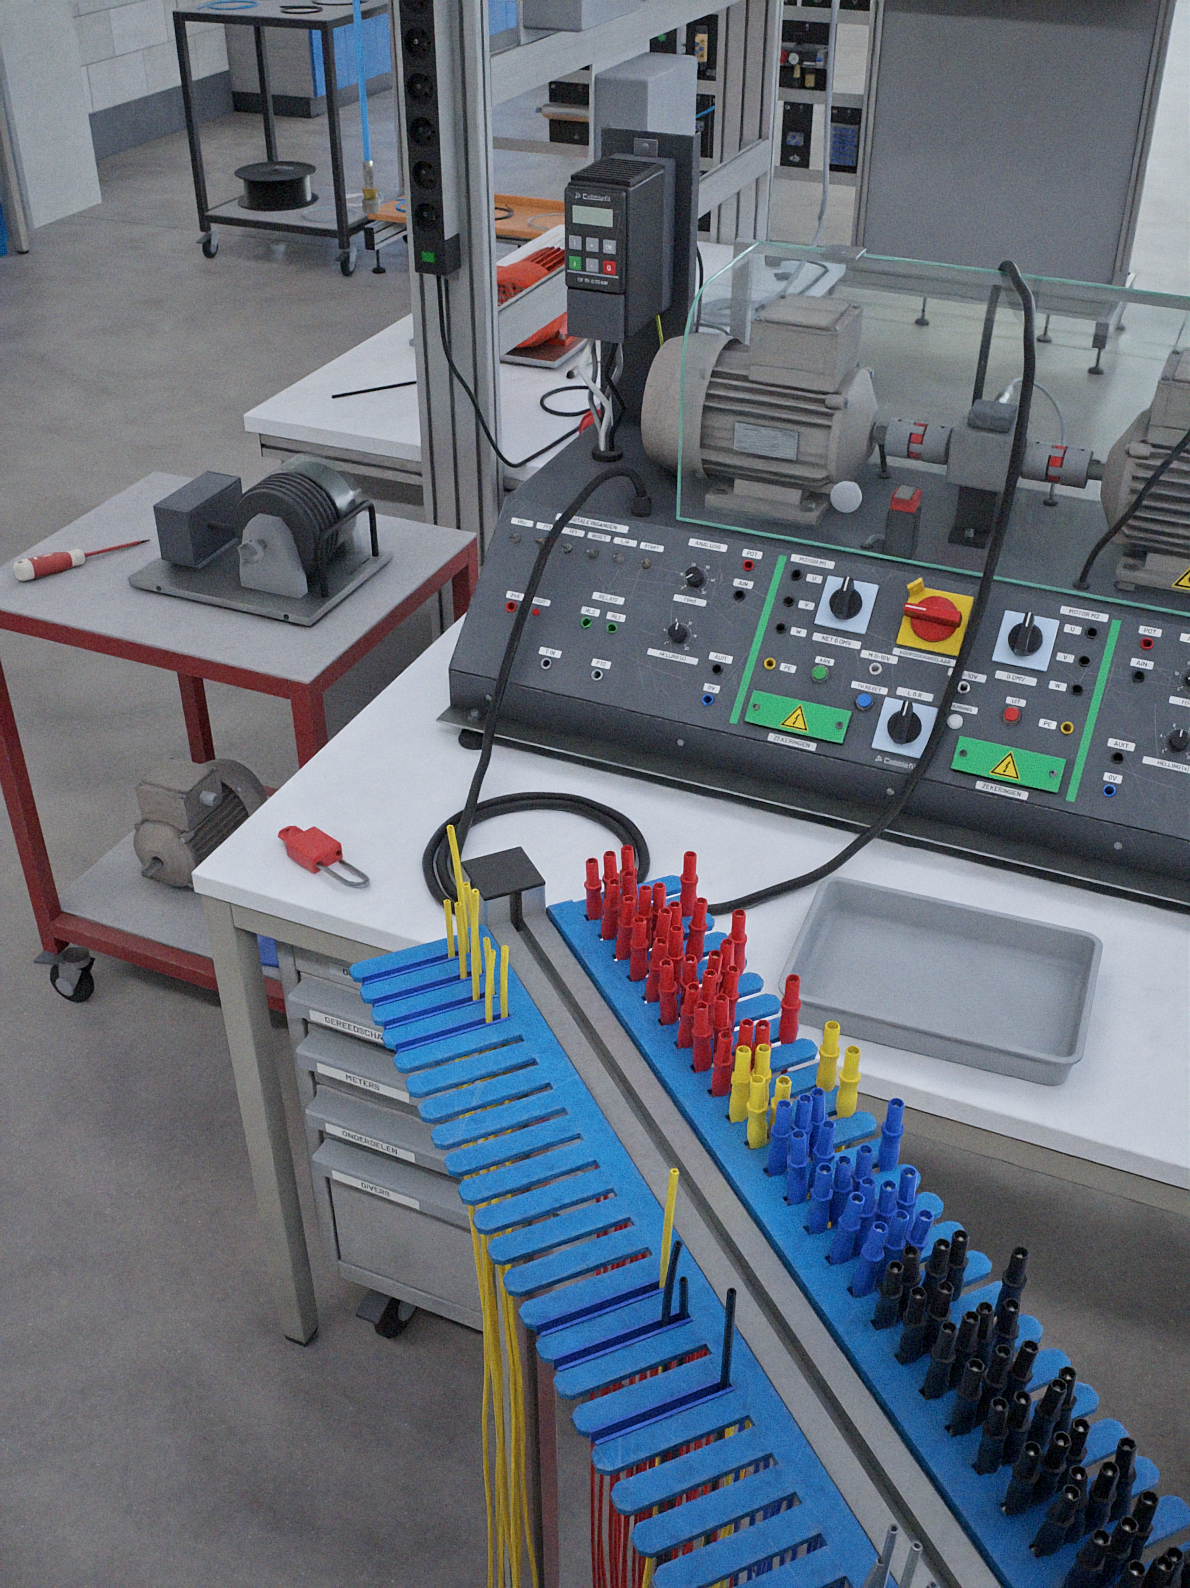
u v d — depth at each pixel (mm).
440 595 2553
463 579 2285
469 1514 1815
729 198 3287
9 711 2234
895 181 4997
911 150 4926
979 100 4766
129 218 6300
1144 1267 2097
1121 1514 636
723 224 3322
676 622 1688
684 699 1665
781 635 1652
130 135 7273
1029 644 1563
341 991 1637
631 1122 826
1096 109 4646
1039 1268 2098
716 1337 713
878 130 4934
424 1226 1808
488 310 2246
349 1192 1834
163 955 2367
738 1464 662
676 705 1666
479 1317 1859
